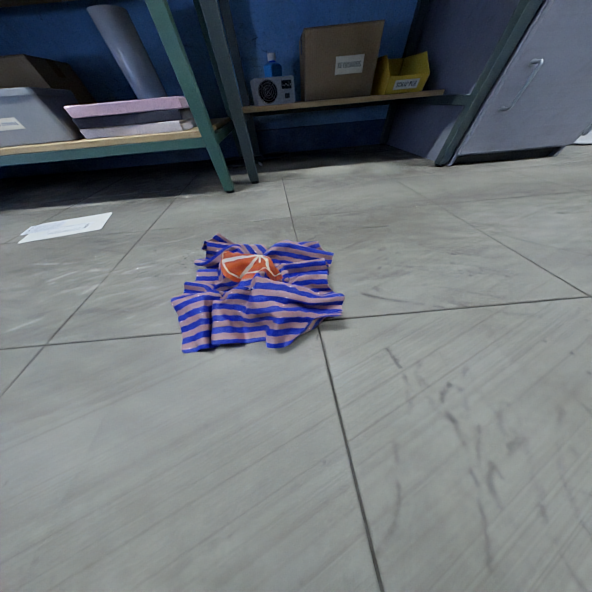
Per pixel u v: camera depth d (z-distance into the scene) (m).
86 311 0.330
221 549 0.144
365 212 0.530
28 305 0.351
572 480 0.157
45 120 0.535
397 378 0.222
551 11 0.456
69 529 0.156
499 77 0.565
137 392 0.229
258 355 0.252
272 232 0.485
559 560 0.132
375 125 1.106
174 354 0.261
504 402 0.198
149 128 0.564
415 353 0.241
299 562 0.138
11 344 0.291
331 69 0.707
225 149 1.153
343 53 0.675
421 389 0.212
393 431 0.188
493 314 0.274
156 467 0.180
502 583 0.127
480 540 0.140
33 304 0.352
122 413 0.214
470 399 0.202
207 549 0.145
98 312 0.327
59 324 0.313
